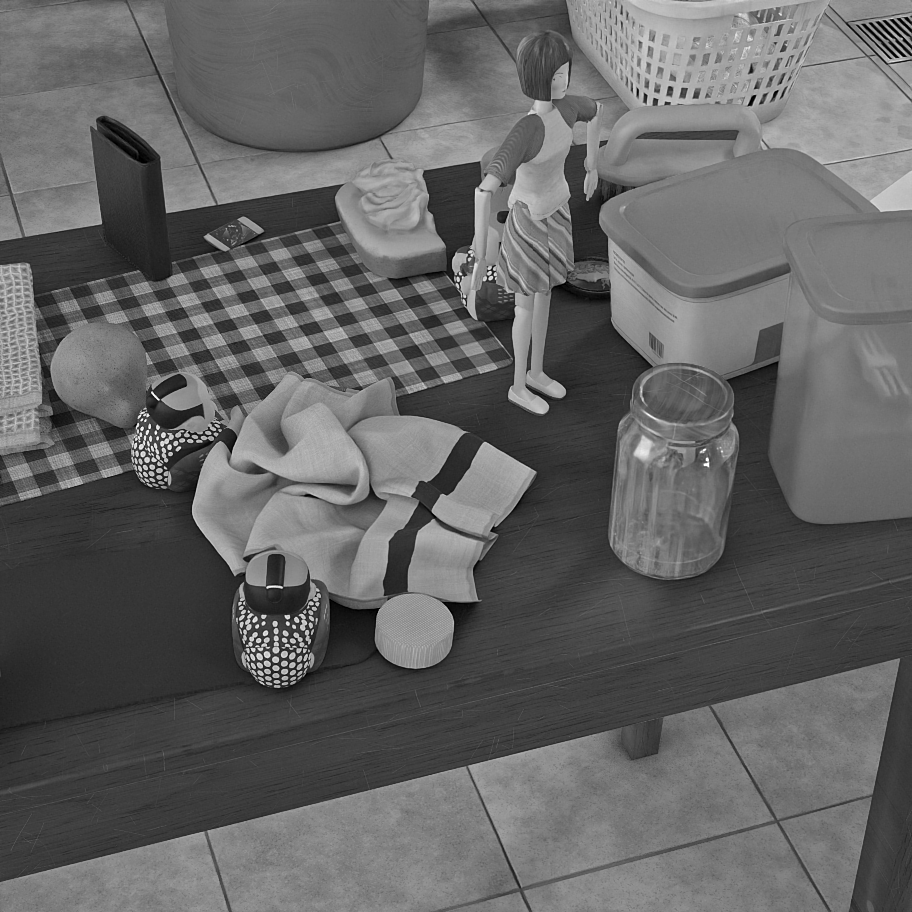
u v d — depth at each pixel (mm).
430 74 3385
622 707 1384
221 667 1252
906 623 1430
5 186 3097
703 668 1386
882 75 3410
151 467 1367
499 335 1528
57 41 3449
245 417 1422
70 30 3480
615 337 1529
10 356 1450
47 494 1378
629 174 1636
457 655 1268
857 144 3236
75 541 1342
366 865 2107
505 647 1274
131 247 1575
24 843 1271
